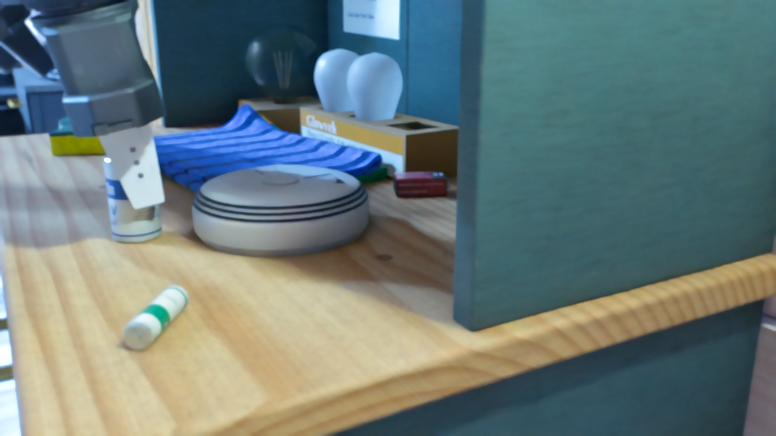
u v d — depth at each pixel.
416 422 0.358
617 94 0.370
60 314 0.384
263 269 0.447
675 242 0.425
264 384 0.314
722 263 0.453
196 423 0.287
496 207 0.349
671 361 0.453
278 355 0.339
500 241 0.356
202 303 0.397
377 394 0.326
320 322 0.374
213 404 0.299
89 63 0.423
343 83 0.754
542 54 0.339
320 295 0.408
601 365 0.420
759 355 0.501
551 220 0.369
